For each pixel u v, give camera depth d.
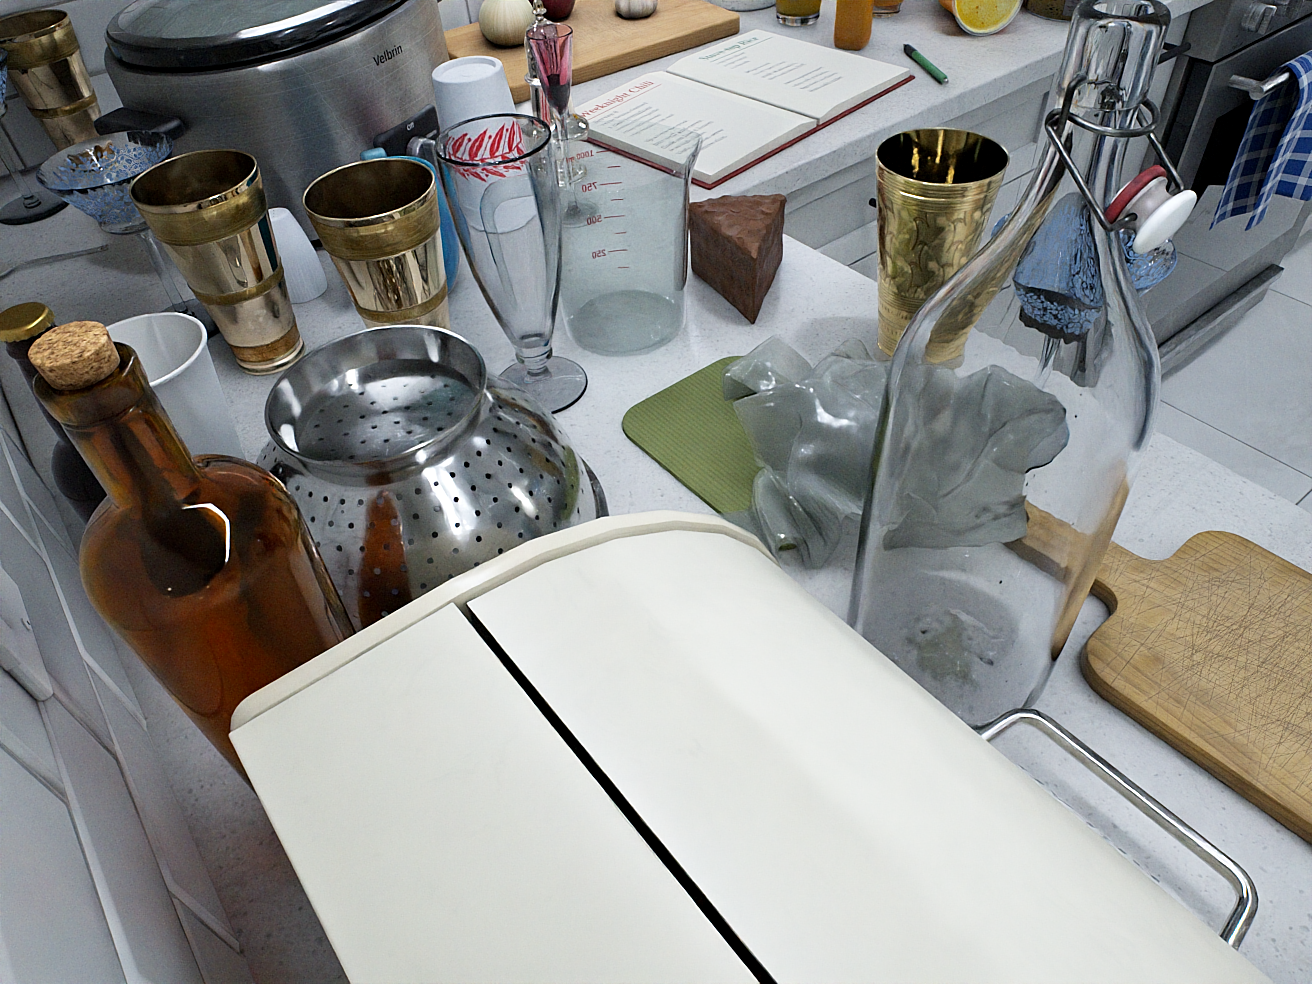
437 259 0.643
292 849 0.261
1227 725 0.453
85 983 0.234
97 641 0.503
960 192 0.567
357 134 0.829
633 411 0.670
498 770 0.274
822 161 0.963
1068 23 1.180
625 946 0.236
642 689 0.298
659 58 1.177
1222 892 0.411
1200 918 0.403
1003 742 0.470
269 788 0.275
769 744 0.287
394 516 0.483
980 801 0.291
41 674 0.332
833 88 1.036
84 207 0.679
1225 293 1.940
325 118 0.801
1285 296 2.269
